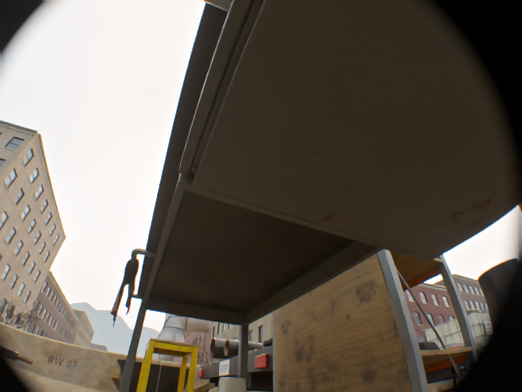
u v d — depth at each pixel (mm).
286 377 1188
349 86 231
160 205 650
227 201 373
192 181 355
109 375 2846
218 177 335
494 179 307
